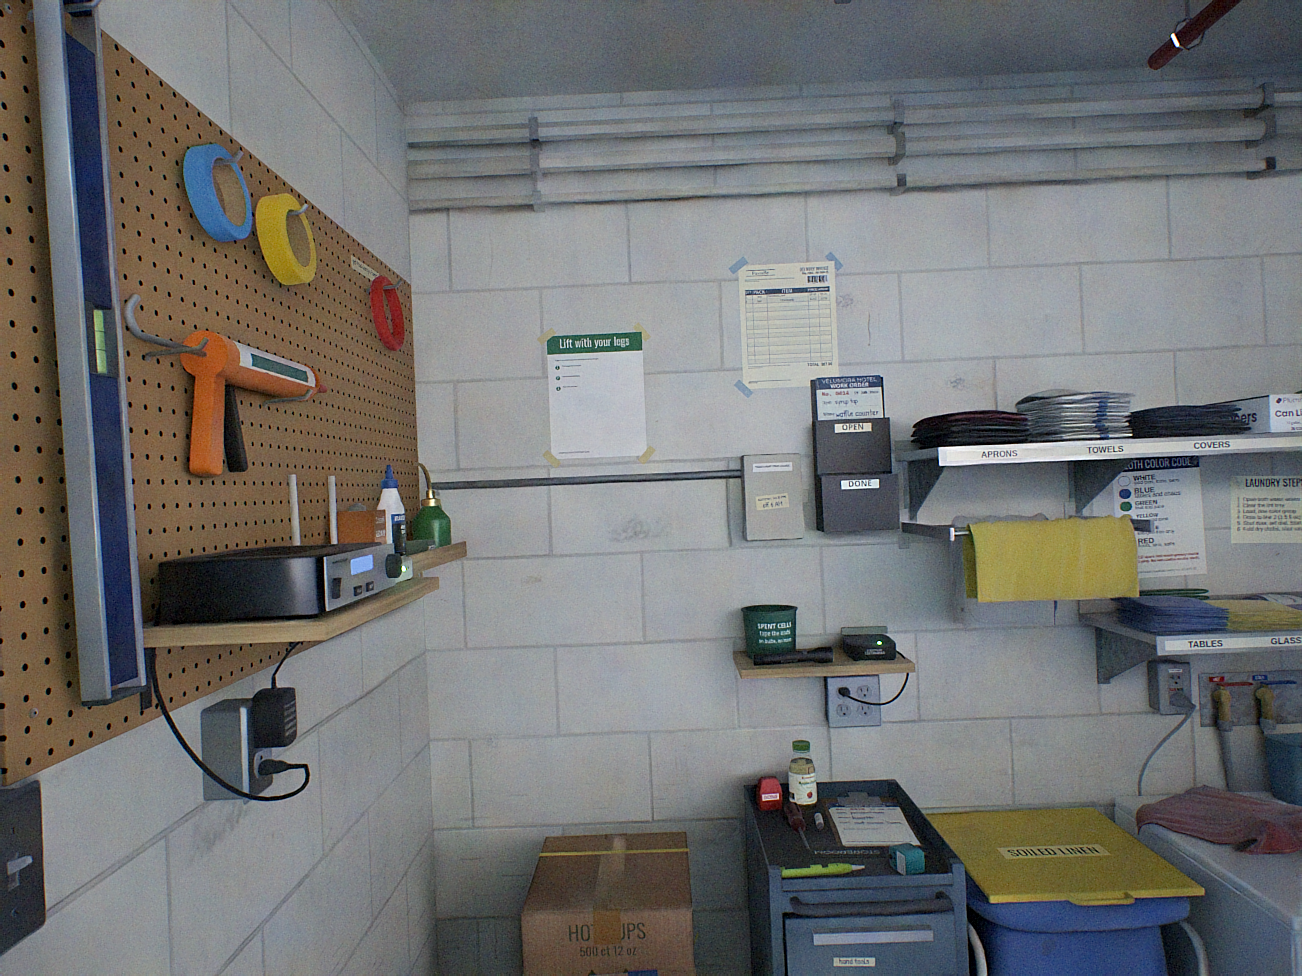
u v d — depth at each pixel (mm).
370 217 1675
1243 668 1916
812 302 1932
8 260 695
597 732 1934
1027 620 1797
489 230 1944
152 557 875
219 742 990
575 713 1935
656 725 1933
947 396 1928
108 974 812
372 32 1650
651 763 1932
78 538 700
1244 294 1921
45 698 716
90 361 713
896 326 1931
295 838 1227
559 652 1936
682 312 1937
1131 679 1919
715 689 1931
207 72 1068
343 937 1388
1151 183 1925
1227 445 1618
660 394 1937
